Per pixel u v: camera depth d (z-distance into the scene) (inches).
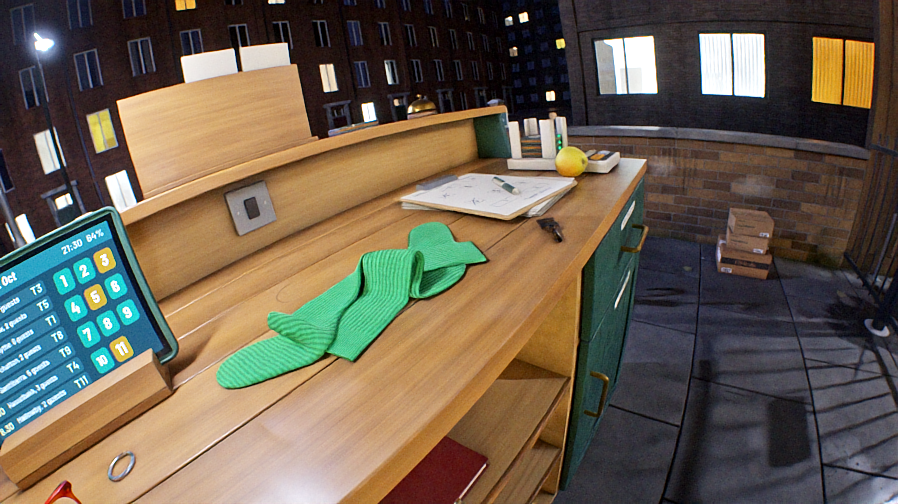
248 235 22.00
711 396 39.51
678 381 44.35
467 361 9.25
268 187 22.69
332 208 27.75
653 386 45.10
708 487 27.44
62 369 6.26
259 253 21.82
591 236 15.70
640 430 38.63
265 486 5.71
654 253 84.09
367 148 29.51
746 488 25.02
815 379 33.27
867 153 40.45
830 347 36.81
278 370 9.44
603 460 36.08
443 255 15.29
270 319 9.99
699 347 49.44
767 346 43.63
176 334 12.51
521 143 31.67
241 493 5.46
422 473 15.18
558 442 25.28
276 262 19.39
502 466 15.80
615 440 38.41
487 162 39.29
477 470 14.98
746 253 62.14
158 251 16.59
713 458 30.62
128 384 7.42
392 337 10.82
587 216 18.14
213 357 10.62
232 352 10.92
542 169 30.43
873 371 27.99
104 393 6.70
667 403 41.31
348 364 9.76
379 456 6.55
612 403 44.47
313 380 9.18
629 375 48.66
